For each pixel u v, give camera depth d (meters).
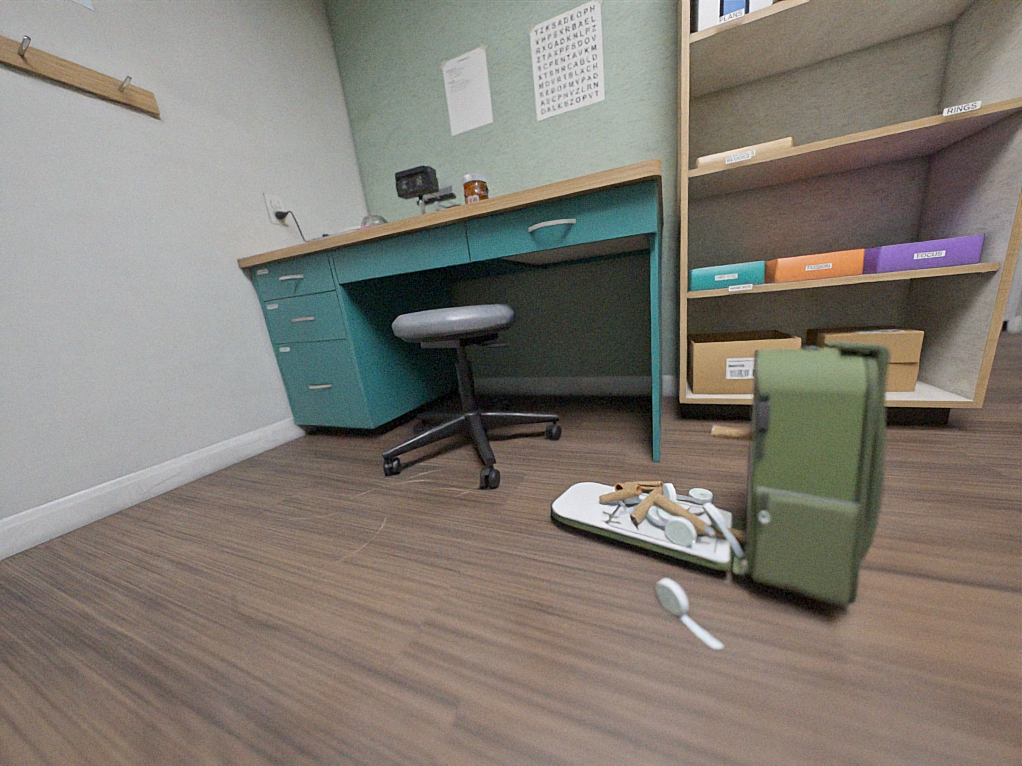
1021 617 0.445
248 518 0.872
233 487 1.054
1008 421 0.957
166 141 1.086
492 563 0.634
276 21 1.395
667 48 1.186
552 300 1.576
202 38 1.171
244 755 0.386
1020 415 0.984
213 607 0.600
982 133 0.852
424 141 1.598
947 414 0.969
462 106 1.490
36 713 0.455
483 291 1.692
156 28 1.066
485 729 0.387
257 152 1.328
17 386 0.835
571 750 0.361
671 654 0.445
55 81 0.889
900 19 0.904
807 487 0.459
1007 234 0.791
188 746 0.400
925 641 0.429
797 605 0.493
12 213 0.829
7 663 0.533
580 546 0.653
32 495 0.854
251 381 1.305
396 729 0.396
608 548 0.640
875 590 0.503
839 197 1.116
